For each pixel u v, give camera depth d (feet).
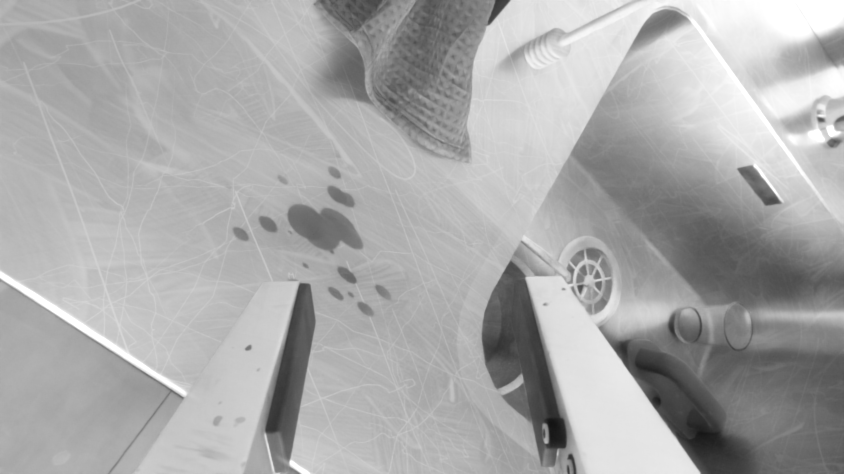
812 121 2.037
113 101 0.951
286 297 0.344
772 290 2.512
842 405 2.250
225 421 0.262
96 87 0.941
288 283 0.357
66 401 3.465
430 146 1.227
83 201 0.917
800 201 2.084
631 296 2.570
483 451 1.244
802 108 2.017
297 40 1.119
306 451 1.056
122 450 3.586
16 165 0.878
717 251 2.487
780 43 1.984
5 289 3.367
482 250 1.290
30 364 3.394
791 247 2.272
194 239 0.994
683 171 2.235
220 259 1.012
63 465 3.430
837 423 2.221
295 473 4.094
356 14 1.175
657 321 2.639
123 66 0.963
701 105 1.973
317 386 1.077
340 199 1.131
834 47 2.106
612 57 1.555
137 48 0.976
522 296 0.346
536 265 2.317
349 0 1.174
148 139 0.972
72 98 0.922
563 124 1.447
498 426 1.268
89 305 0.908
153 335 0.949
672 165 2.237
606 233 2.529
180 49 1.010
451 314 1.235
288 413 0.292
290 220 1.078
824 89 2.104
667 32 1.822
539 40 1.367
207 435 0.255
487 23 1.195
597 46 1.533
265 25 1.090
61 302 0.891
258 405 0.270
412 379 1.175
